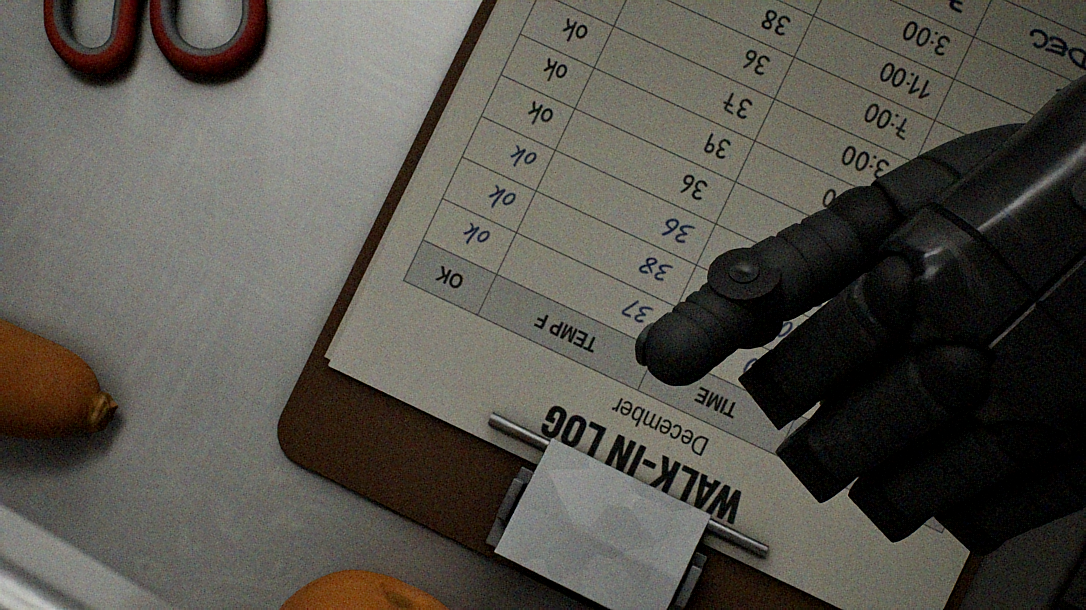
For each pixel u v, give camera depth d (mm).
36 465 719
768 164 701
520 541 685
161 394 717
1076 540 693
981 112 697
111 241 721
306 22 720
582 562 684
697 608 697
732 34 704
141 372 718
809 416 696
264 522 712
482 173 708
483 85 709
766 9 704
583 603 700
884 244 477
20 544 180
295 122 719
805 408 499
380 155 716
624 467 699
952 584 690
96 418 700
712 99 703
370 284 709
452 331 706
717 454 697
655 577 683
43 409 689
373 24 718
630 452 699
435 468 706
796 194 700
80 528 717
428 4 717
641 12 707
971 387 465
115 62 715
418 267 708
